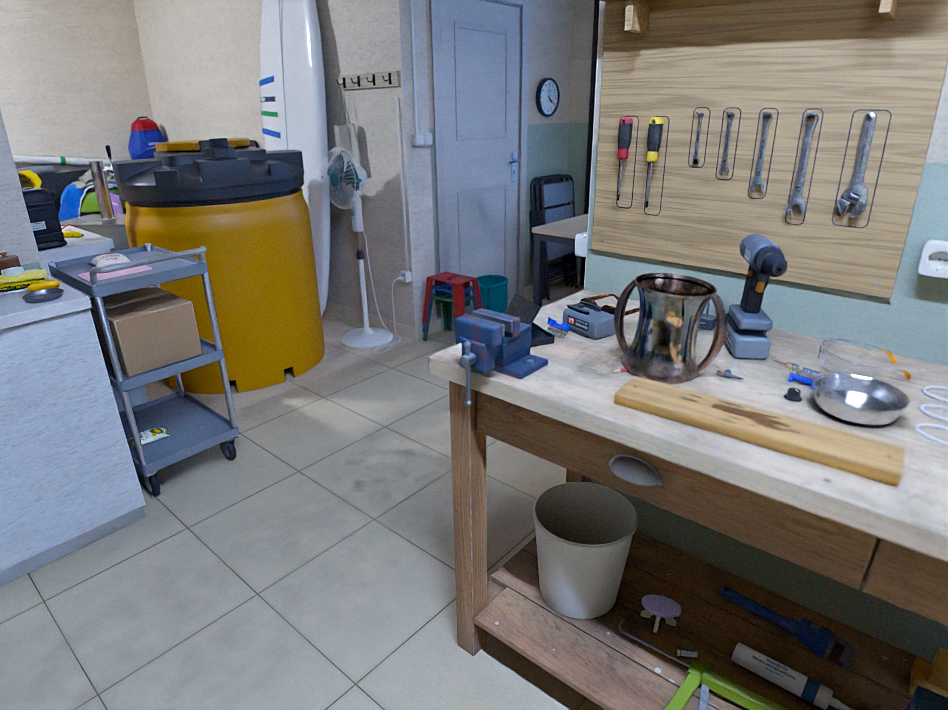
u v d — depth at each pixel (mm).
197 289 2844
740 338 1195
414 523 2090
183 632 1642
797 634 1402
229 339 2969
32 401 1691
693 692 1266
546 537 1426
